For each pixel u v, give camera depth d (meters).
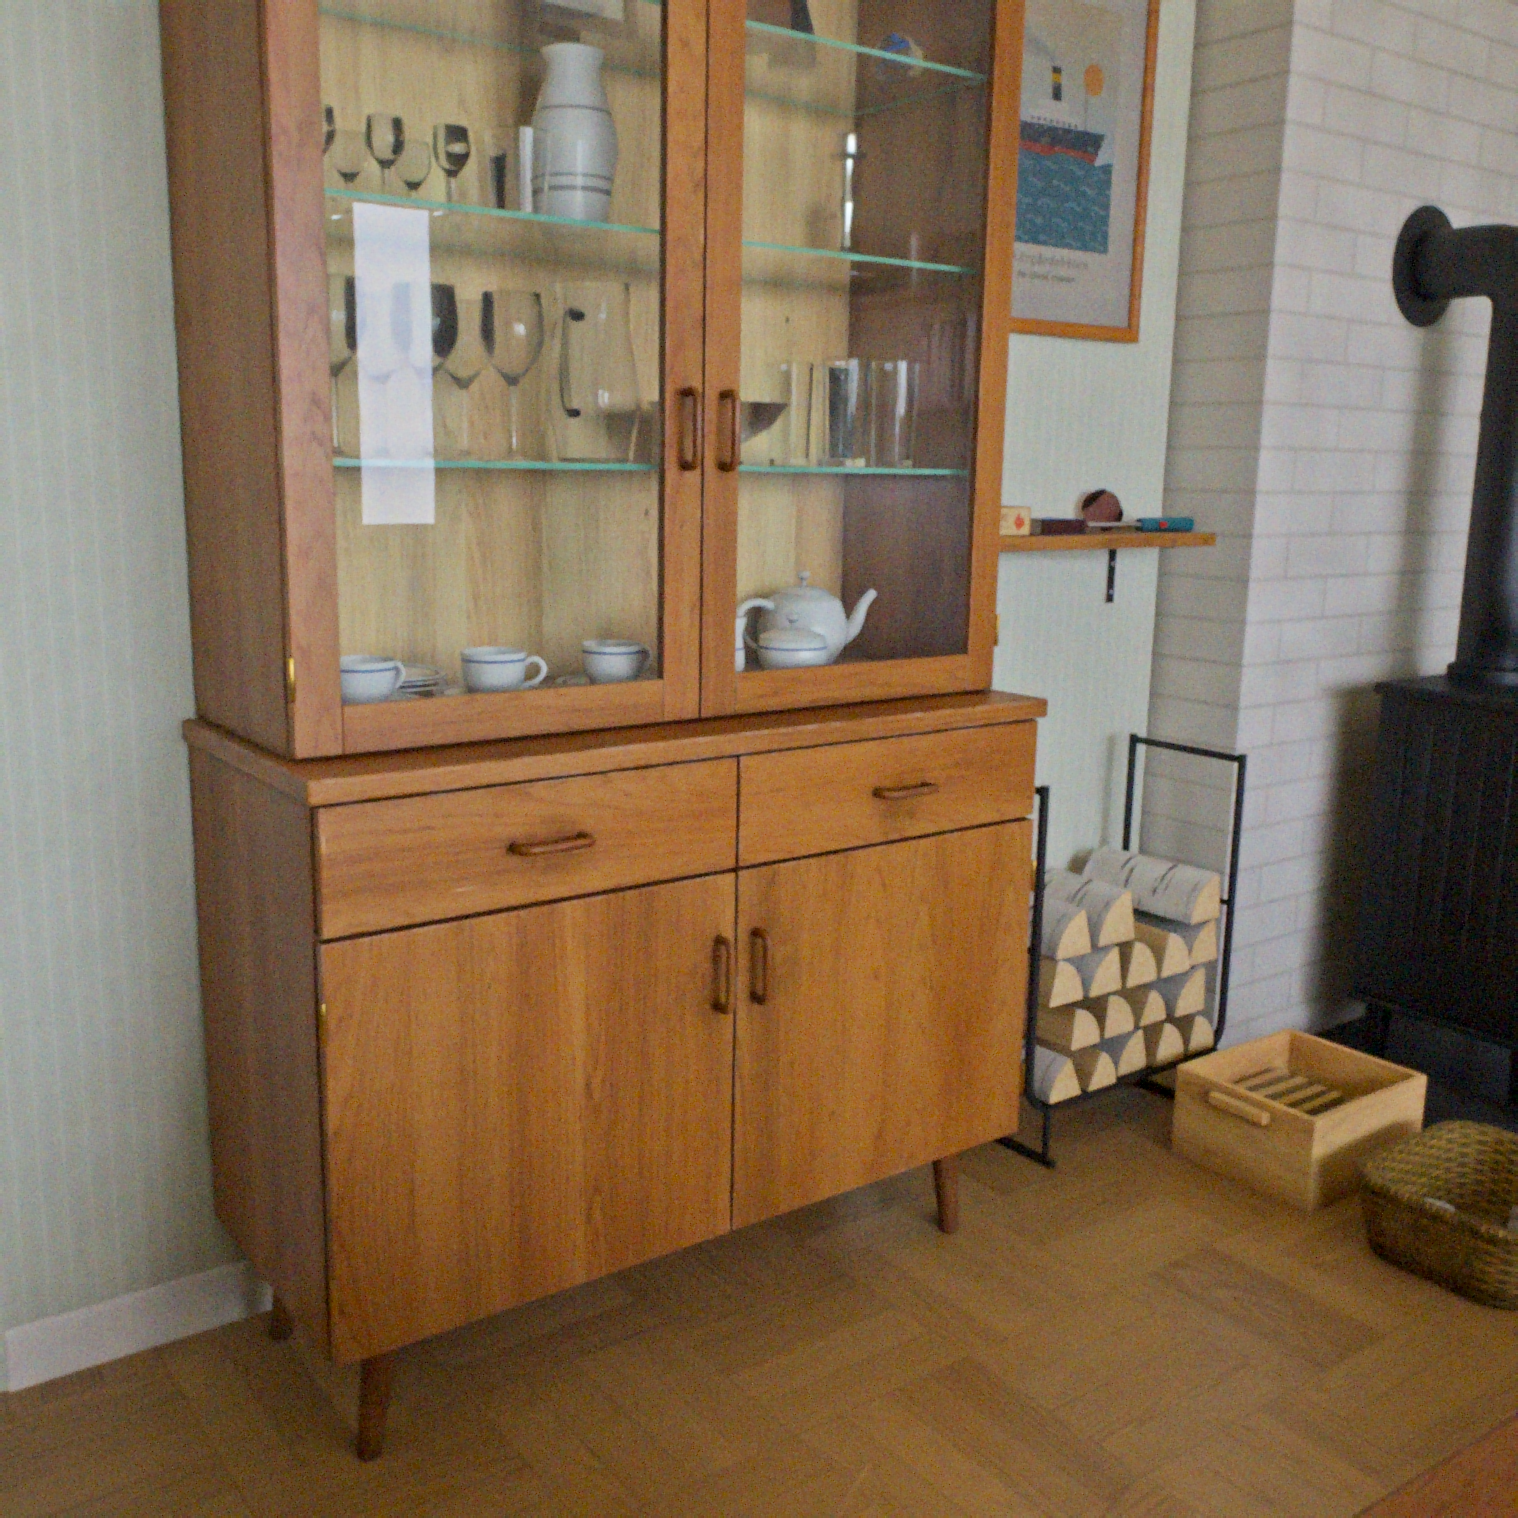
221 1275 1.887
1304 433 2.614
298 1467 1.632
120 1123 1.787
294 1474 1.620
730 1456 1.662
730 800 1.718
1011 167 1.923
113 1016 1.762
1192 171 2.605
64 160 1.587
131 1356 1.828
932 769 1.901
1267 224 2.497
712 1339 1.884
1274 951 2.818
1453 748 2.570
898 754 1.862
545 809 1.575
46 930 1.702
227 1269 1.892
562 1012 1.628
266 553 1.493
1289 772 2.753
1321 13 2.459
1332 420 2.657
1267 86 2.473
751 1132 1.818
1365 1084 2.448
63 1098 1.743
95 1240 1.792
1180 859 2.768
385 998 1.501
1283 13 2.437
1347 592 2.770
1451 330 2.834
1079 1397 1.778
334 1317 1.520
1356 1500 1.608
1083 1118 2.545
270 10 1.362
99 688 1.694
